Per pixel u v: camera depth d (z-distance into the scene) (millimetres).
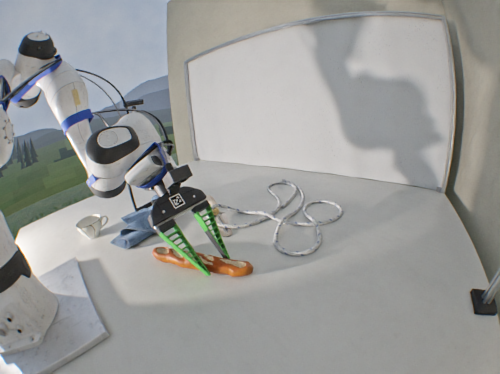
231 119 1170
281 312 279
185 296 316
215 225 413
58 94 262
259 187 820
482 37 216
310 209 606
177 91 1607
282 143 1032
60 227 544
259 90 991
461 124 551
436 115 555
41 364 91
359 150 809
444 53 429
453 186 646
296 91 882
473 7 178
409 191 659
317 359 194
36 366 81
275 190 776
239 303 302
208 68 1131
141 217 566
